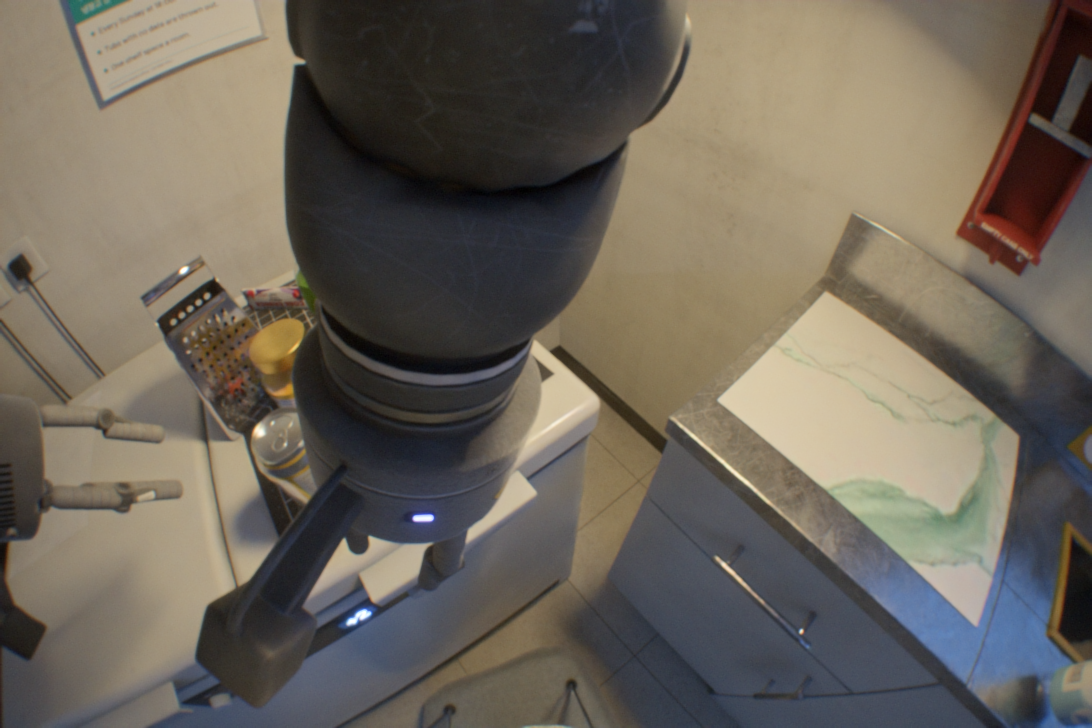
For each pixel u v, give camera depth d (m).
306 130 0.062
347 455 0.098
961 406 0.424
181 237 0.601
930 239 0.457
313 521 0.100
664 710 0.853
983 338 0.426
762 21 0.491
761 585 0.455
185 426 0.445
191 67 0.448
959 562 0.287
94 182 0.430
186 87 0.462
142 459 0.405
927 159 0.407
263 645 0.071
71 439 0.418
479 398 0.103
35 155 0.325
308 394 0.104
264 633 0.074
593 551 1.183
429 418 0.102
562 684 0.790
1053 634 0.193
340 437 0.099
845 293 0.597
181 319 0.384
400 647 0.596
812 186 0.588
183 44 0.412
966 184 0.374
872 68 0.404
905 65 0.362
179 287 0.647
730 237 0.786
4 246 0.342
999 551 0.282
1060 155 0.237
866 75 0.417
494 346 0.089
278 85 0.569
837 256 0.597
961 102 0.325
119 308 0.571
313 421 0.100
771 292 0.766
